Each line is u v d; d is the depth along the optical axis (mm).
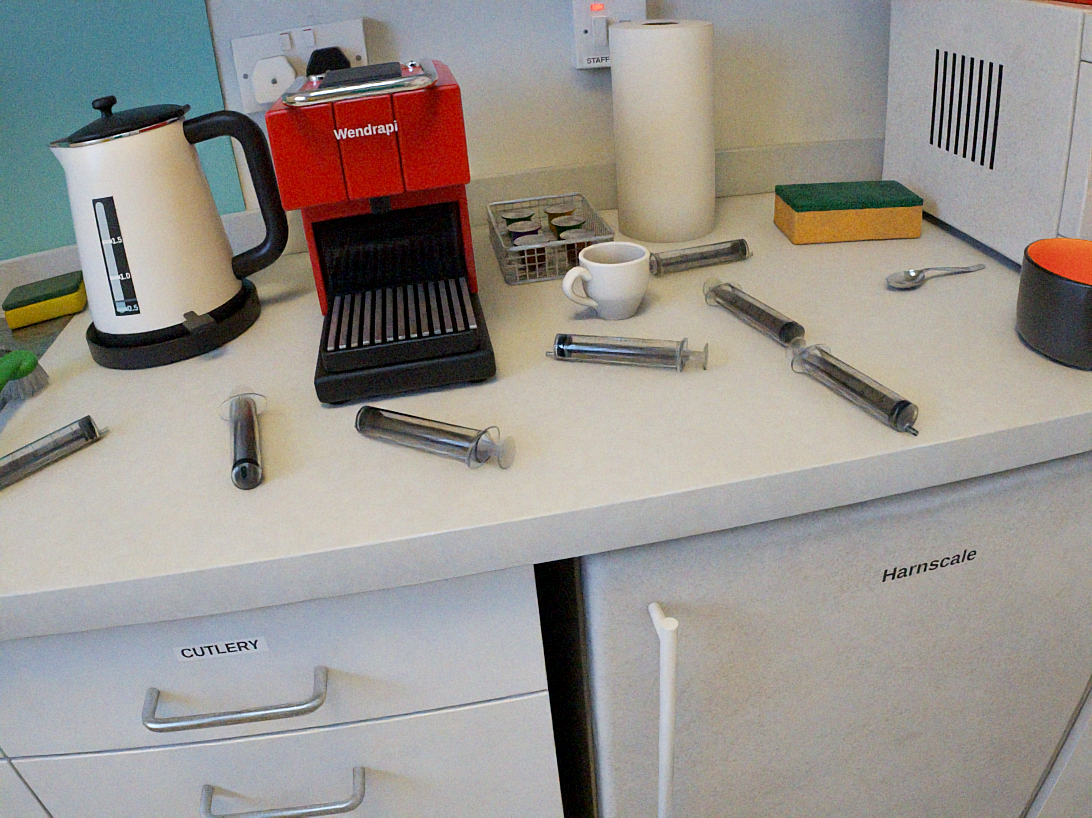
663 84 809
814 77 990
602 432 574
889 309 714
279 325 785
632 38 795
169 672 544
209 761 597
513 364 673
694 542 567
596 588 568
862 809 798
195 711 567
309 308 815
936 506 589
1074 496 618
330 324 668
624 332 709
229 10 834
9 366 672
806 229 856
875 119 1031
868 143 1028
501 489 525
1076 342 582
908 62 870
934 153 862
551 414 600
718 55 958
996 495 596
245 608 496
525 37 911
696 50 798
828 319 703
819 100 1006
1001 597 662
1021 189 729
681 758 684
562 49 925
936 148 856
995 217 779
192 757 592
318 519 511
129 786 599
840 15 953
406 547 494
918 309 710
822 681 667
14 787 582
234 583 485
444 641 571
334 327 640
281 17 849
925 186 894
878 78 1003
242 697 567
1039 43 652
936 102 836
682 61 798
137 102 857
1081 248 641
